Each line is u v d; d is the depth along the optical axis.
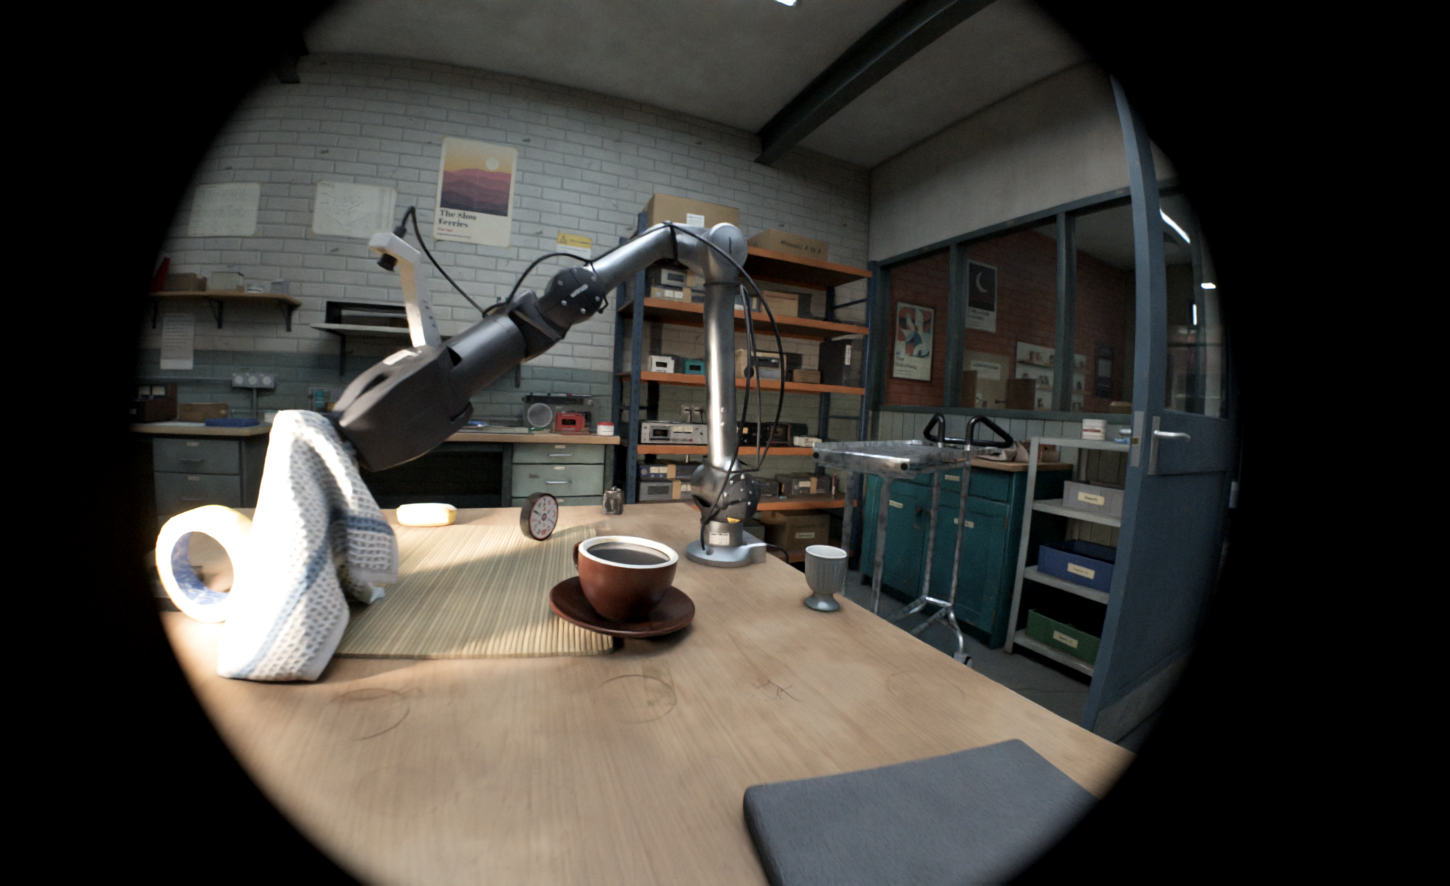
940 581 2.310
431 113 2.466
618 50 2.387
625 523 0.900
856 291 3.571
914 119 2.818
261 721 0.276
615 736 0.319
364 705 0.320
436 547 0.681
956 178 2.811
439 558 0.637
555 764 0.286
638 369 2.492
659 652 0.439
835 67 2.402
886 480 1.375
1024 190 2.391
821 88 2.566
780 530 3.051
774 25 2.143
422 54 2.357
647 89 2.734
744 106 2.863
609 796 0.263
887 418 3.371
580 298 0.582
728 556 0.691
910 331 3.780
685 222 2.592
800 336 3.361
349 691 0.333
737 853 0.227
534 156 2.688
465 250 2.601
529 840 0.226
